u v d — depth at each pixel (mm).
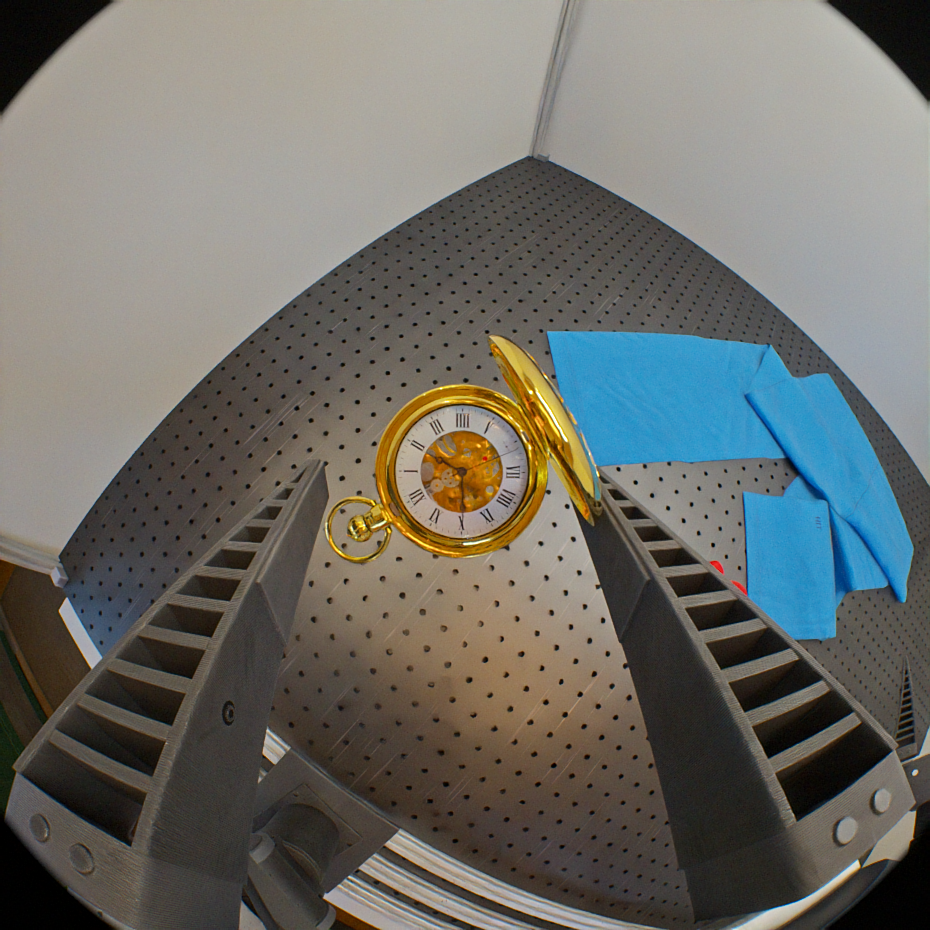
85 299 243
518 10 346
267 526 81
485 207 617
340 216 469
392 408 460
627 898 265
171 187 250
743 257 606
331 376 469
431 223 588
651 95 466
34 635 829
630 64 434
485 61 412
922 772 102
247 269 406
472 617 387
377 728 338
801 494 474
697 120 455
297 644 360
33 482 272
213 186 289
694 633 57
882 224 341
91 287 242
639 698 70
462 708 354
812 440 505
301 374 466
